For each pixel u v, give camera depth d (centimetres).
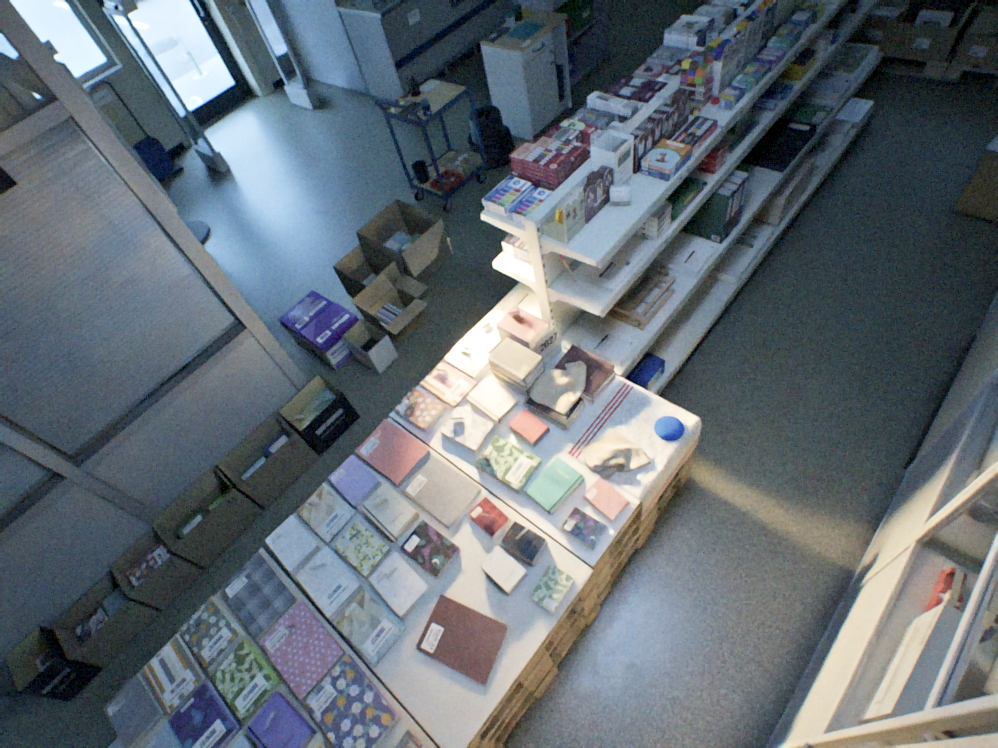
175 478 299.8
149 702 210.4
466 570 219.2
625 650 242.1
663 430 234.4
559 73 485.0
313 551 235.2
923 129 399.1
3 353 218.0
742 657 231.6
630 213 228.7
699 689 228.1
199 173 587.2
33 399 233.3
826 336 314.3
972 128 389.5
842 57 374.3
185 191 570.1
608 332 277.5
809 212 373.7
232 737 199.2
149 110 588.4
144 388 268.4
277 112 636.4
